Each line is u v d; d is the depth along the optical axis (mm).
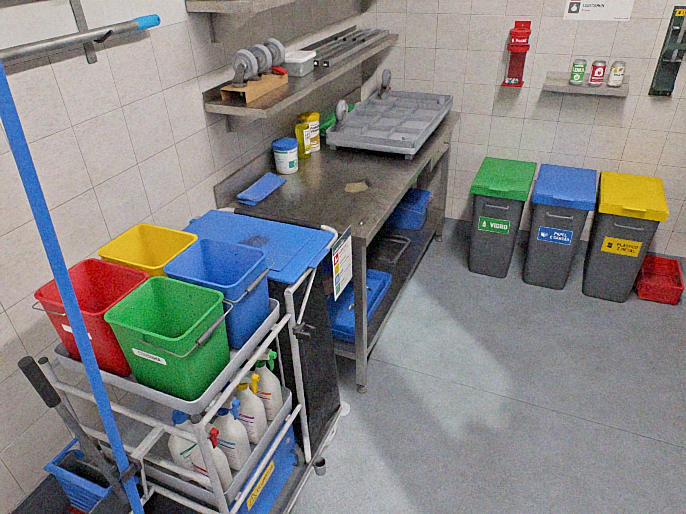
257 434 1453
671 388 2235
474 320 2664
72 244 1405
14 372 1318
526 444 2025
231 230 1593
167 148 1675
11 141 708
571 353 2437
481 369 2372
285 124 2358
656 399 2188
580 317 2653
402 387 2298
